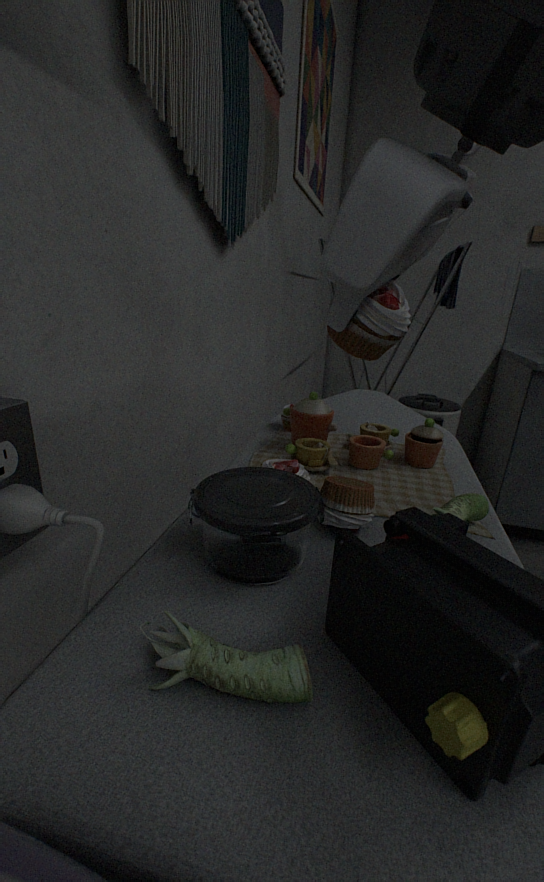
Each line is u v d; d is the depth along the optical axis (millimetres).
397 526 301
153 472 637
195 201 653
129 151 480
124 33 446
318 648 308
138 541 621
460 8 209
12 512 303
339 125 1905
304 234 1479
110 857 193
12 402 319
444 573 264
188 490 777
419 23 1926
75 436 456
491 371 2341
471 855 197
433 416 2090
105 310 477
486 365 2338
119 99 452
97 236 447
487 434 2334
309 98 1257
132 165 489
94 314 459
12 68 328
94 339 465
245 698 267
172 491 711
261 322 1099
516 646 211
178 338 658
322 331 2271
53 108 370
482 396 2398
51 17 356
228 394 923
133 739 240
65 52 375
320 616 339
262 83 800
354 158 2170
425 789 222
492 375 2347
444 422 2101
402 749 241
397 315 326
